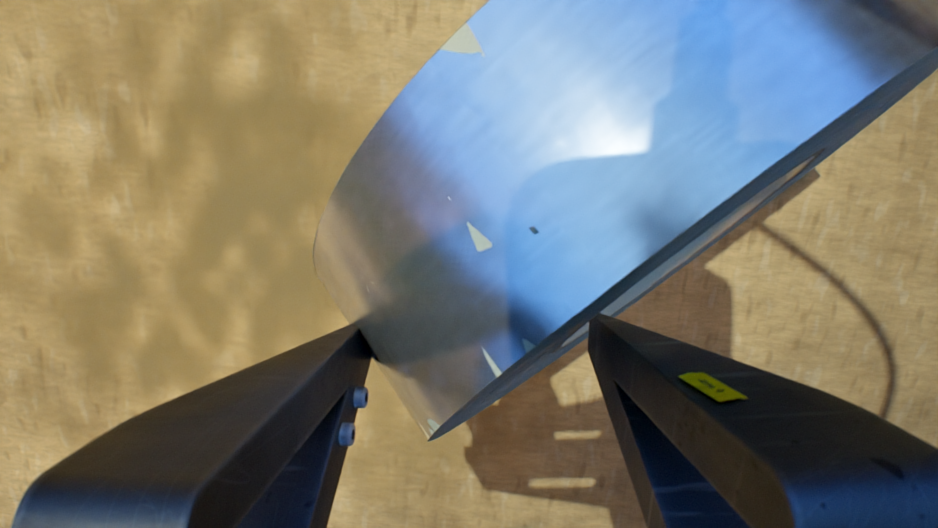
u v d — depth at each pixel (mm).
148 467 76
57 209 285
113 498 71
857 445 75
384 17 253
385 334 124
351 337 131
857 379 294
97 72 266
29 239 291
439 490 325
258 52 260
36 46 263
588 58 93
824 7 91
